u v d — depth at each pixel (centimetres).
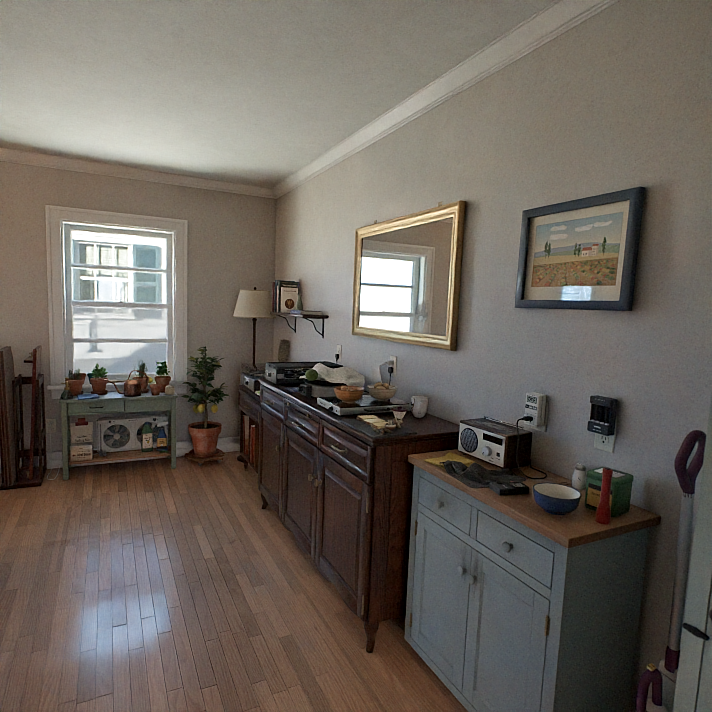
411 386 258.9
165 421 416.2
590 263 160.5
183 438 446.7
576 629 132.8
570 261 167.5
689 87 134.0
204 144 331.5
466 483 161.0
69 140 334.5
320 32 189.8
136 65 222.7
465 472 164.9
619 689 145.1
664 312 140.8
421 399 233.7
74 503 335.2
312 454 245.4
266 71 223.5
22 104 274.1
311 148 330.9
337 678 187.1
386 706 174.9
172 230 422.1
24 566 255.4
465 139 217.3
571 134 168.0
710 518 96.0
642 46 145.5
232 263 447.8
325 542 232.7
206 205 432.1
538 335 182.1
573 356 168.6
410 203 257.2
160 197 415.1
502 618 149.9
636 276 148.1
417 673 191.3
